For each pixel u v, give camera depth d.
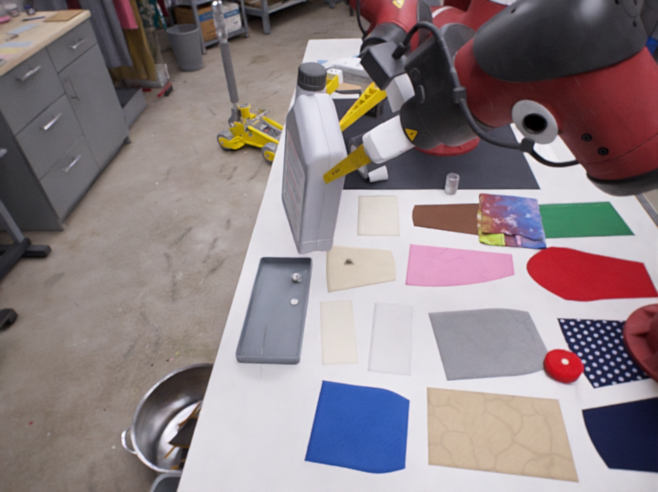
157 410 1.631
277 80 4.079
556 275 0.954
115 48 3.103
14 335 2.067
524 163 1.269
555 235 1.047
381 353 0.833
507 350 0.824
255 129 3.040
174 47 4.192
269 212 1.163
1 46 2.333
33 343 2.028
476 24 0.959
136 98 3.630
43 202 2.485
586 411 0.734
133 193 2.865
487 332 0.856
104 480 1.575
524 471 0.670
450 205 1.146
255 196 2.777
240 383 0.802
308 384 0.794
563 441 0.700
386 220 1.115
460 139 0.456
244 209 2.686
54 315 2.145
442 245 1.040
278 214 1.155
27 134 2.305
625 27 0.330
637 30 0.337
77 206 2.790
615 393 0.754
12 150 2.277
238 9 4.795
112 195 2.859
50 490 1.559
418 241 1.054
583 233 1.047
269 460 0.701
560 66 0.343
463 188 1.196
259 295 0.950
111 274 2.332
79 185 2.725
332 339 0.861
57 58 2.522
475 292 0.931
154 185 2.920
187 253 2.423
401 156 1.329
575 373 0.761
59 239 2.562
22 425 1.741
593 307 0.888
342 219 1.128
